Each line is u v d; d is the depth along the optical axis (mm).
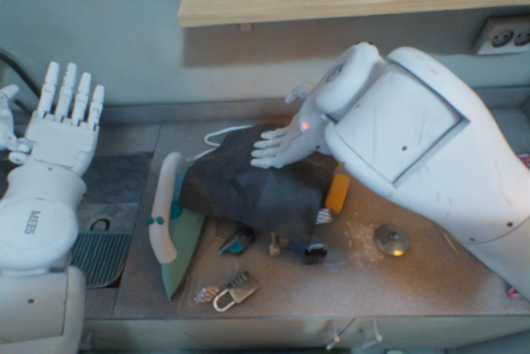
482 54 701
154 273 621
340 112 298
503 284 565
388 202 677
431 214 248
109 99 813
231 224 672
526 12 624
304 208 527
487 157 217
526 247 229
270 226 542
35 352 250
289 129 447
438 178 227
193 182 639
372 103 237
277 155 449
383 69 282
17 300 262
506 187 224
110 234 922
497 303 548
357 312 555
